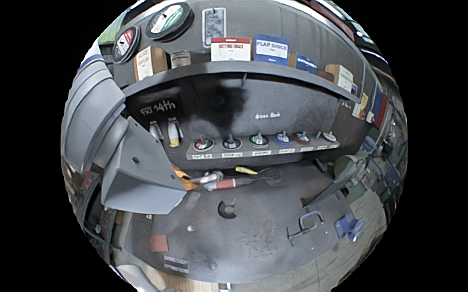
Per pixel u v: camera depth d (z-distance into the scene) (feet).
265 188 1.936
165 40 0.702
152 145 0.356
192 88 1.292
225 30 0.809
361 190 1.711
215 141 1.755
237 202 1.709
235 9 0.565
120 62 0.595
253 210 1.563
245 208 1.604
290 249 0.893
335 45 0.673
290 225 1.240
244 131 1.836
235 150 1.533
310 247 0.809
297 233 1.061
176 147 1.953
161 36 0.574
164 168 0.302
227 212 1.546
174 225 1.246
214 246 1.045
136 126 0.318
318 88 1.326
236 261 0.849
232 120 1.684
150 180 0.181
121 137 0.171
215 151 1.520
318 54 0.928
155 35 0.536
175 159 2.171
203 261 0.817
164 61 0.860
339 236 0.693
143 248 0.688
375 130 4.105
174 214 1.420
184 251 0.902
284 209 1.509
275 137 1.705
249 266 0.769
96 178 1.425
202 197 1.782
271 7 0.488
